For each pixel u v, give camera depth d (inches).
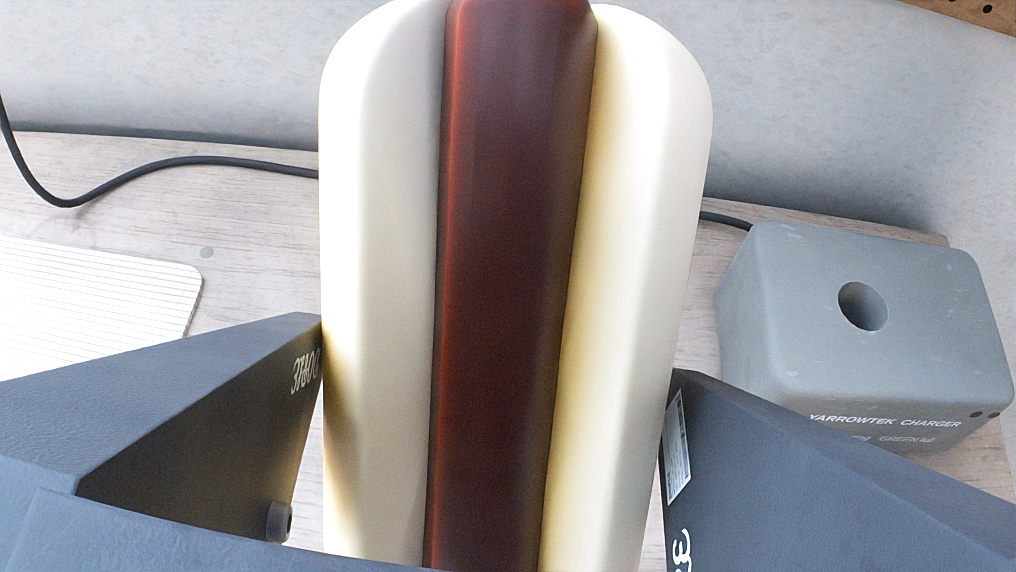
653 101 3.70
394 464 4.73
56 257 15.65
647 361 4.37
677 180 3.91
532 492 4.78
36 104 18.44
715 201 18.84
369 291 4.22
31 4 15.39
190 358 2.95
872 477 2.67
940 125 16.87
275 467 3.84
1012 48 14.44
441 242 4.35
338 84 3.80
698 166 4.03
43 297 14.97
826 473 2.93
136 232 16.51
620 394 4.38
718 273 17.45
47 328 14.53
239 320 15.43
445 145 4.07
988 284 22.38
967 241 20.60
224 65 17.24
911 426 13.65
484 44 3.64
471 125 3.87
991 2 12.63
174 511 2.15
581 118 3.97
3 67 17.17
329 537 4.91
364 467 4.56
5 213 16.43
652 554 13.33
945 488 2.59
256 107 18.45
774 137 18.00
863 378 12.84
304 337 4.26
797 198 19.84
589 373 4.54
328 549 4.94
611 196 4.07
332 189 4.11
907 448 14.66
